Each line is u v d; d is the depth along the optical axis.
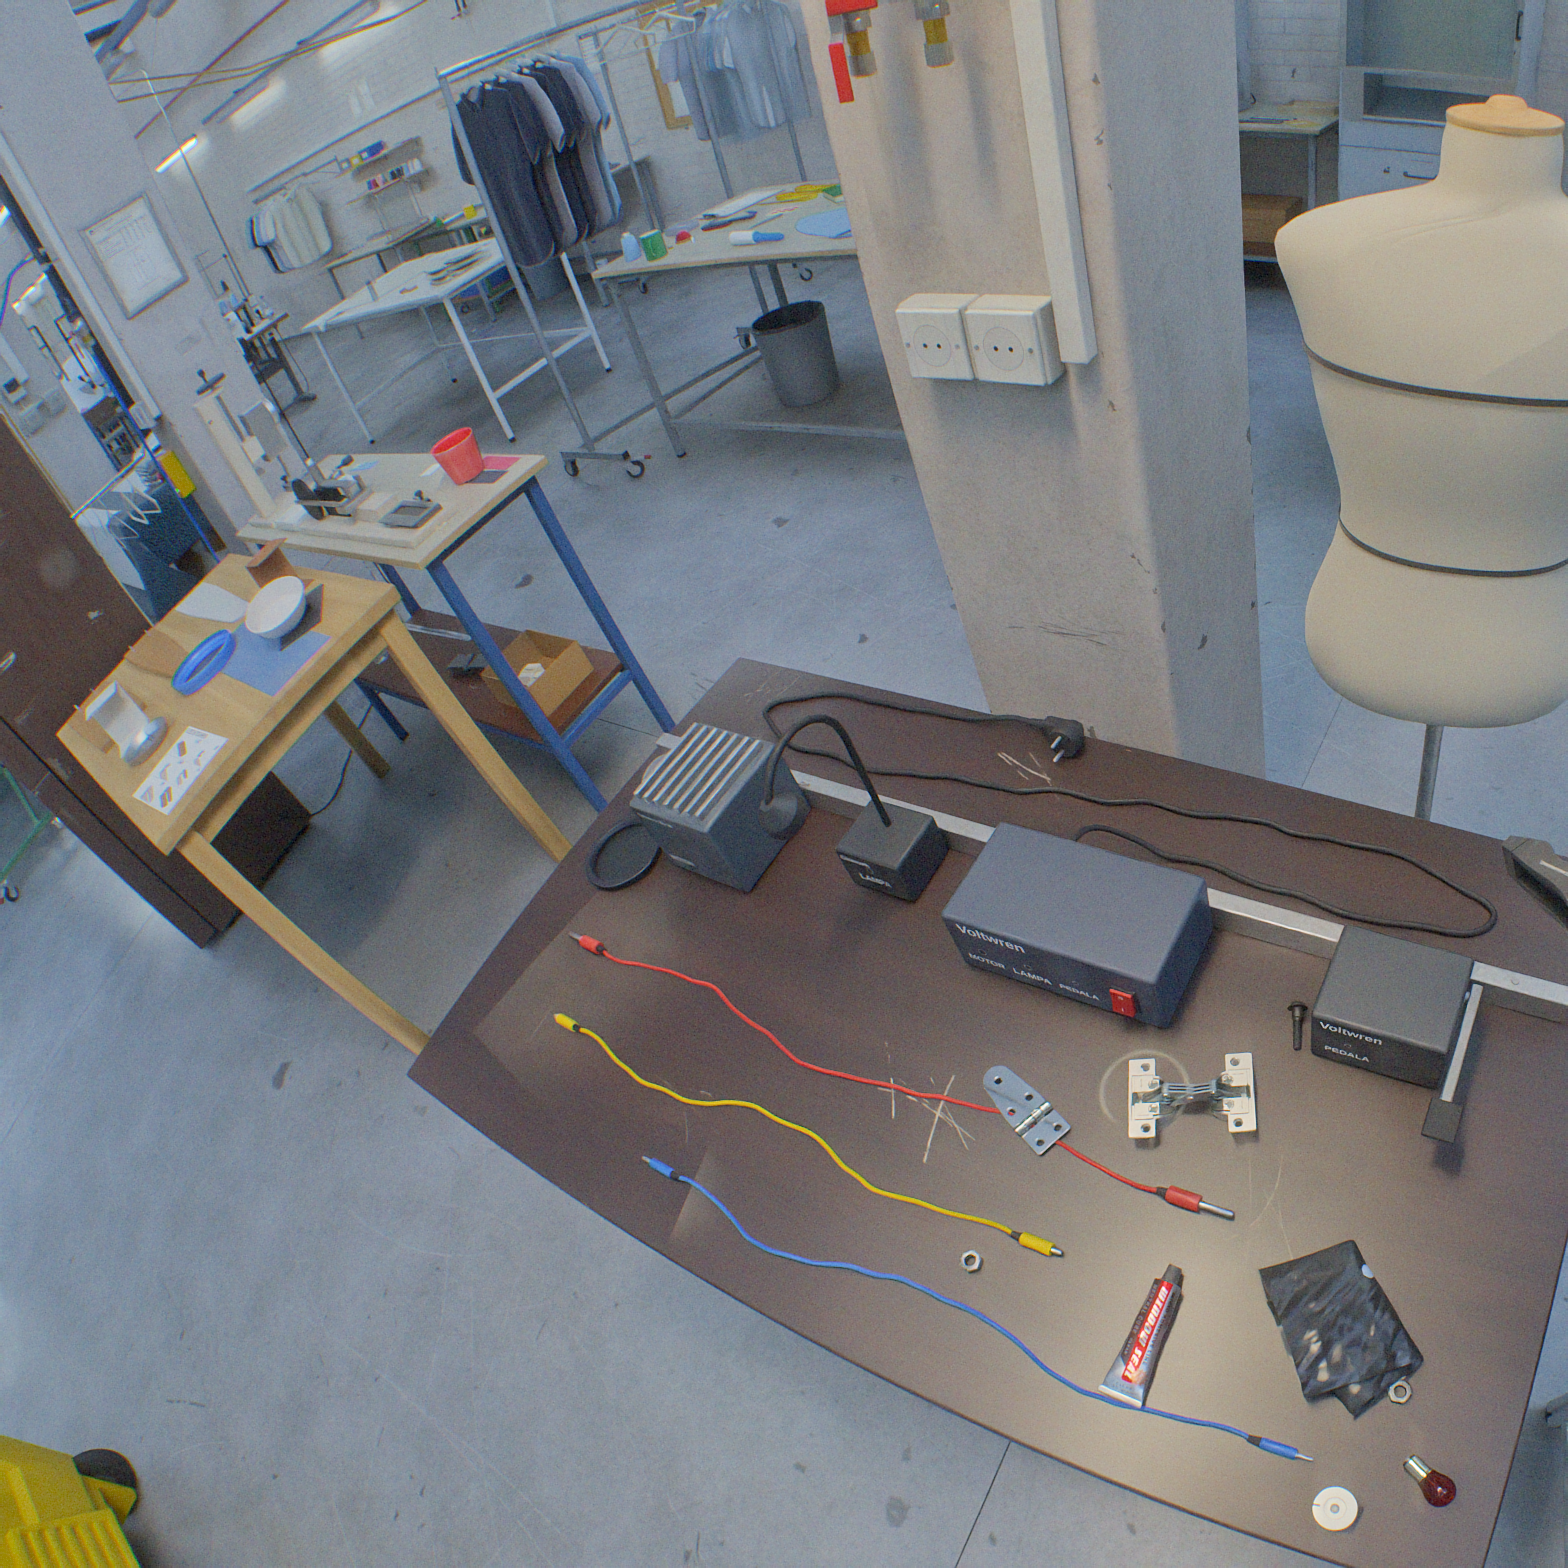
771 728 1.119
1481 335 0.807
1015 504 1.137
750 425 3.113
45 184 0.981
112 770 1.159
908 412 1.066
